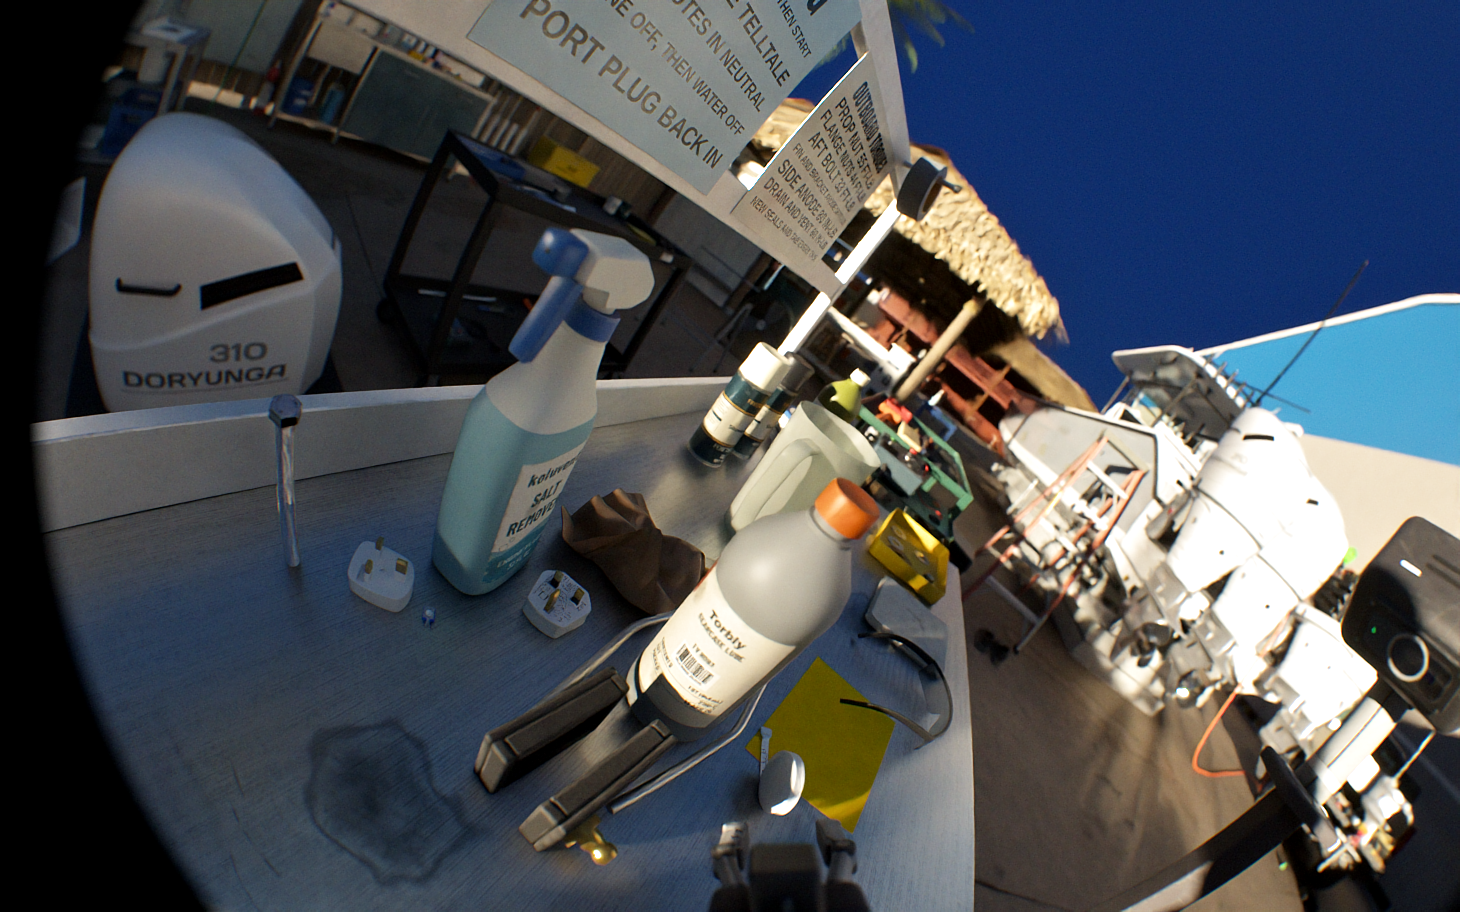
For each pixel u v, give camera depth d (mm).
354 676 132
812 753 339
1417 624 54
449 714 168
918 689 528
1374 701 73
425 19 103
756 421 778
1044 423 6708
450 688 182
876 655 544
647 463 579
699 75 291
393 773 109
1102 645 3481
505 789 155
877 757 376
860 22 378
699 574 417
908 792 349
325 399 185
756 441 796
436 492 289
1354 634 88
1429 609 52
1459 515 3687
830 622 247
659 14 217
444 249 2043
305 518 164
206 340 319
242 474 120
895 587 721
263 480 140
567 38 182
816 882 85
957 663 650
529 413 222
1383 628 71
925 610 716
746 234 544
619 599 360
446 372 1186
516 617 267
